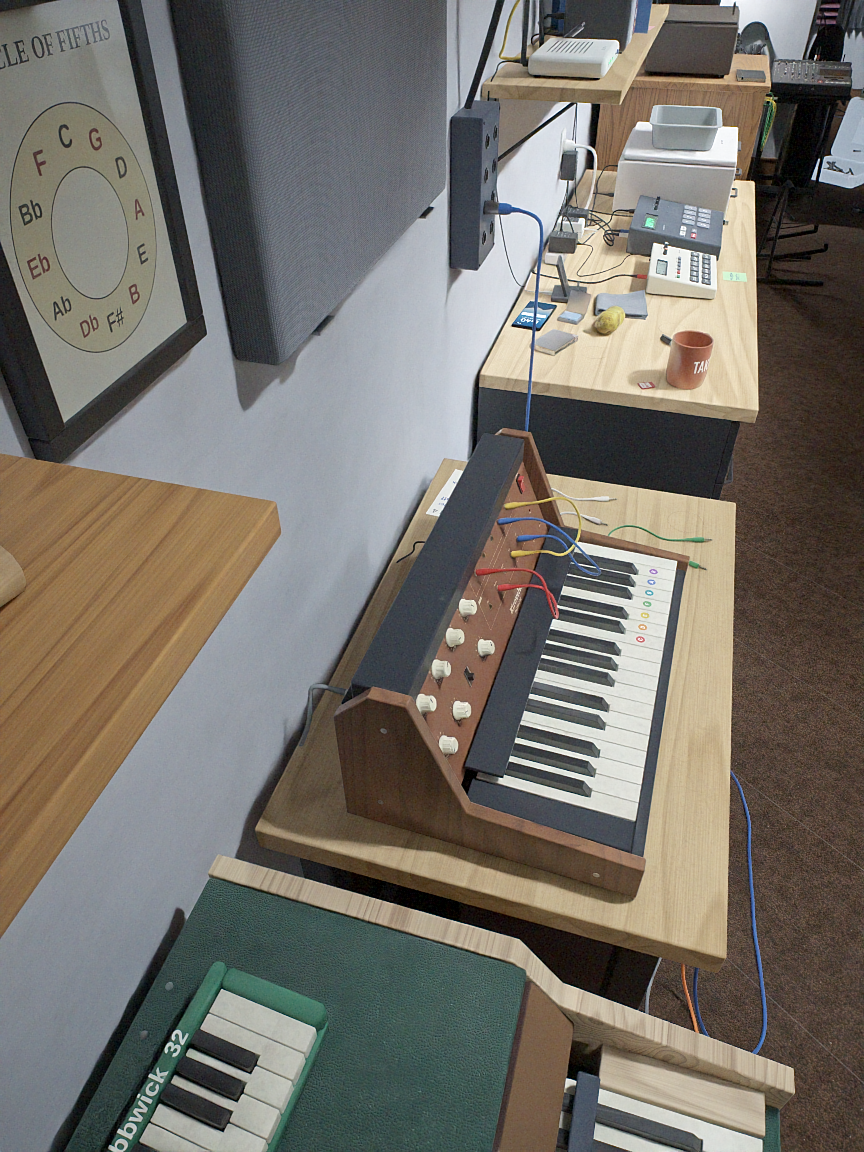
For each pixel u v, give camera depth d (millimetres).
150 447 641
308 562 1015
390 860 889
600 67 1372
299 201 699
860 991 1505
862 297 3887
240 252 671
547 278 2130
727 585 1222
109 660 330
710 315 1948
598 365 1759
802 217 4763
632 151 2424
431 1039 658
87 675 324
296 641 1025
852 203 4950
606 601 1105
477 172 1287
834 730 1957
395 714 775
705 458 1713
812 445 2909
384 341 1142
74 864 644
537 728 930
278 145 647
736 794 1825
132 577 368
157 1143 573
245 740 927
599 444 1764
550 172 2241
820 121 4913
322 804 943
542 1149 664
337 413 1018
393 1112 620
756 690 2053
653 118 2440
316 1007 640
